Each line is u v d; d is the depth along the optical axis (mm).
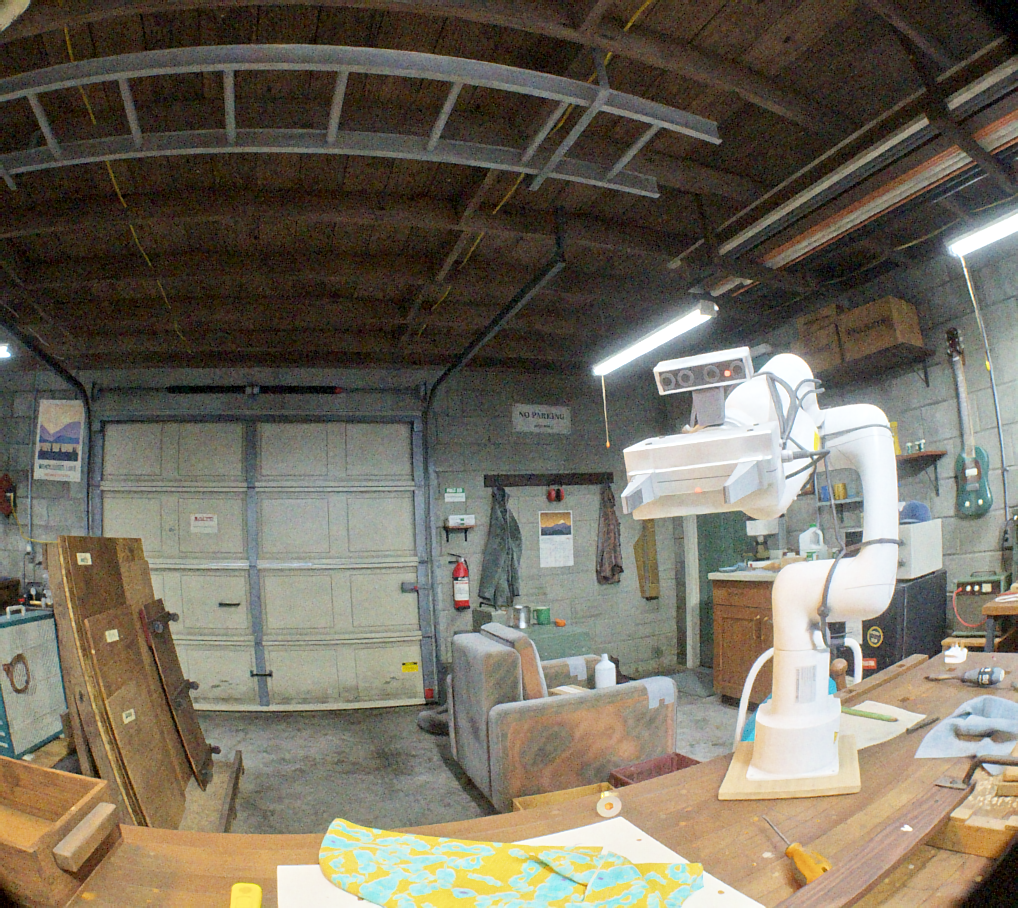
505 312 2920
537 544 4678
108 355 3918
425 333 4328
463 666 2452
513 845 574
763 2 1256
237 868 479
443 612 4375
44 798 451
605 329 4075
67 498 3617
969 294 2272
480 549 4535
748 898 388
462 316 3768
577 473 4850
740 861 463
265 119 1681
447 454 4570
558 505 4781
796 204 1794
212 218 2191
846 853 410
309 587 4086
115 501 3723
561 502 4793
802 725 624
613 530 4715
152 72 1093
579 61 1481
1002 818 325
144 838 496
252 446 4082
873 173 1532
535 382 4887
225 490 3974
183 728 2256
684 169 2180
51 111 1401
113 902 343
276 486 4094
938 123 1090
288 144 1566
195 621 3785
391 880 473
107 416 3718
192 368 4068
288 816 2170
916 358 2618
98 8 951
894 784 519
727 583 3523
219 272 2746
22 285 2365
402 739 3371
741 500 454
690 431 557
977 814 361
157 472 3860
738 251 2220
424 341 4311
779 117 1833
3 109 1269
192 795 2126
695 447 470
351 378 4433
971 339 2294
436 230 2805
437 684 4271
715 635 3598
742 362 499
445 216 2492
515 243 2990
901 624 2196
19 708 1560
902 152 1362
